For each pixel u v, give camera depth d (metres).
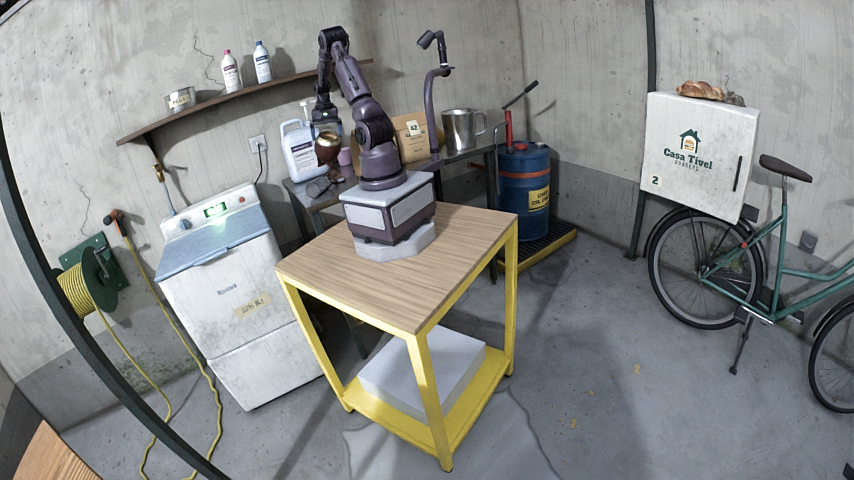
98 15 0.657
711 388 1.062
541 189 2.006
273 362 1.291
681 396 1.089
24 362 0.765
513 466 1.032
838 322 0.612
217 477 0.737
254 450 1.150
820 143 0.730
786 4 0.568
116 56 0.818
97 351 0.458
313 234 1.768
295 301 0.982
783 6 0.589
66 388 1.002
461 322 1.739
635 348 1.380
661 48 1.308
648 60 1.355
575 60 1.811
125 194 1.082
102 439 1.038
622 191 1.946
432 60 1.768
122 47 0.819
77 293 0.826
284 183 1.468
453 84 1.913
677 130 0.973
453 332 1.342
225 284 1.062
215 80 1.171
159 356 1.406
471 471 1.041
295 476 1.054
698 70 1.190
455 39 1.790
